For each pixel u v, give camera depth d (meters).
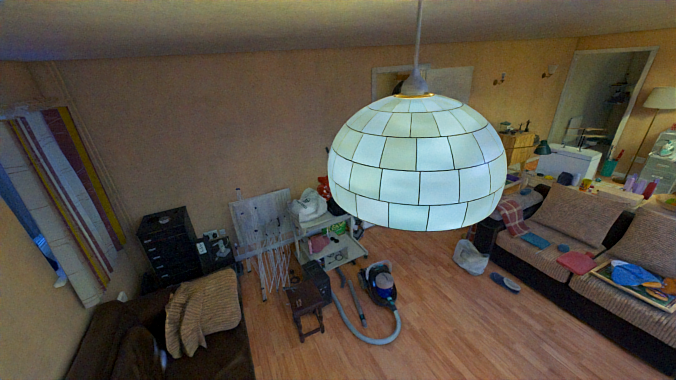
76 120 2.013
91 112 2.058
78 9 0.601
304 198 2.614
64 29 0.813
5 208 1.345
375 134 0.356
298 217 2.514
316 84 2.775
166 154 2.396
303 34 1.385
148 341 1.728
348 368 1.953
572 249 2.325
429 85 3.379
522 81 4.283
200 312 1.859
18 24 0.704
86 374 1.376
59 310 1.522
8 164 1.314
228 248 2.710
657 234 2.022
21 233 1.401
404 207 0.336
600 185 2.773
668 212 2.200
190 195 2.625
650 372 1.802
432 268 2.820
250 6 0.689
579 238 2.382
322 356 2.046
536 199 2.789
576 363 1.883
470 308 2.346
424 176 0.321
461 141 0.327
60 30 0.824
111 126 2.145
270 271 2.939
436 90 3.446
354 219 3.356
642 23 2.398
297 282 2.757
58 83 1.917
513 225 2.611
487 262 2.648
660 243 1.991
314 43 2.010
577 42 4.555
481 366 1.906
